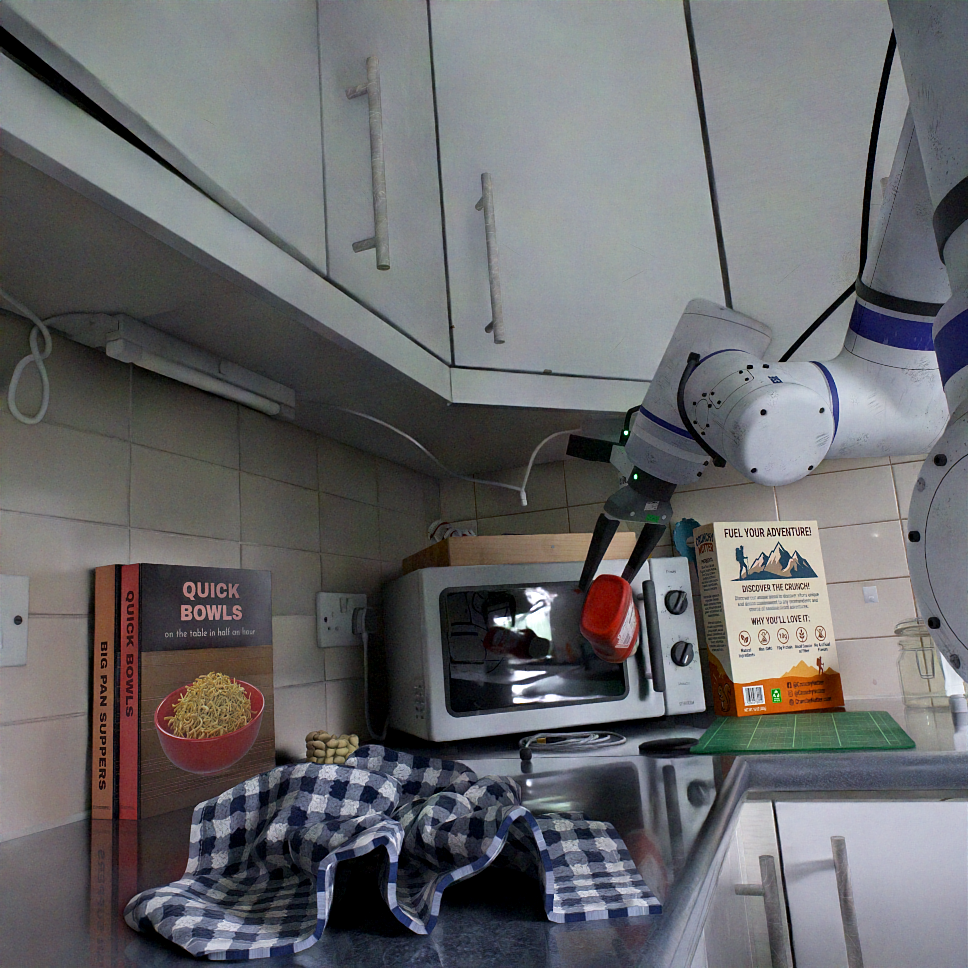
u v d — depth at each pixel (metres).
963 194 0.428
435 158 1.105
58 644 0.818
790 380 0.750
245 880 0.518
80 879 0.575
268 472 1.193
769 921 0.759
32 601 0.797
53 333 0.867
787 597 1.321
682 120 1.321
